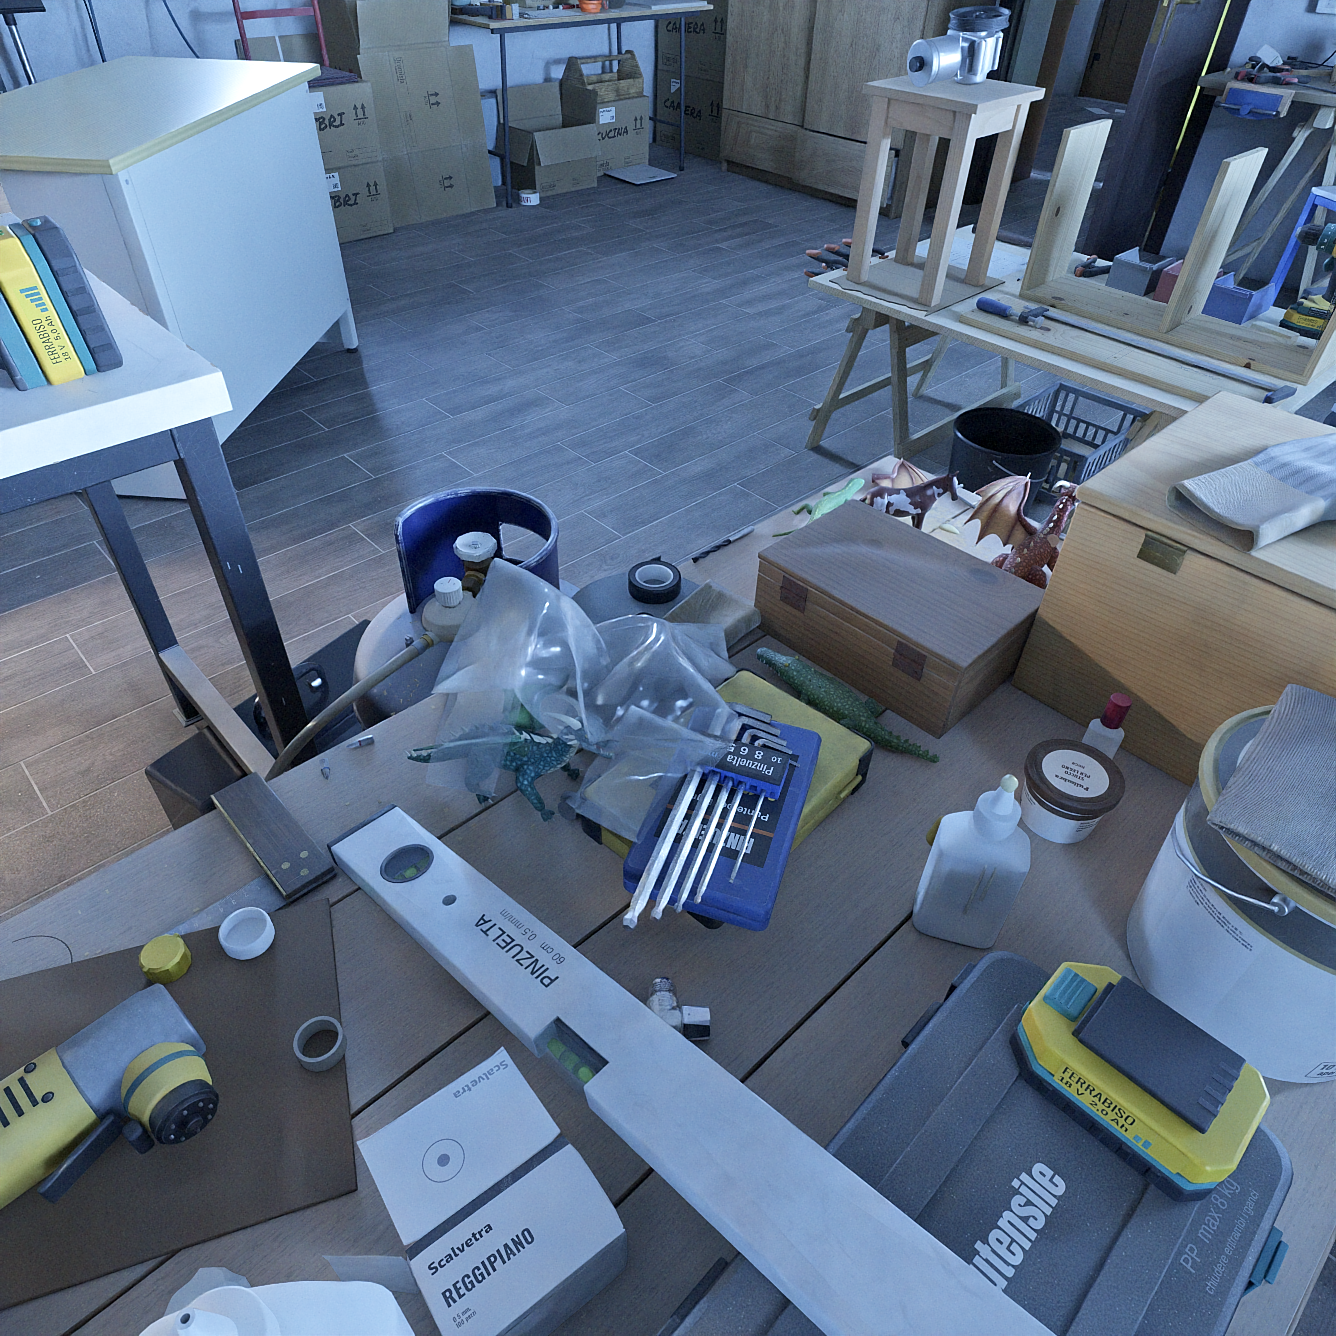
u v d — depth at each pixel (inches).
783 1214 18.37
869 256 93.51
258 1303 13.34
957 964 27.70
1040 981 23.42
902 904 29.25
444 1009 26.21
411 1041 25.48
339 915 28.43
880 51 169.06
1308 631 27.99
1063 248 93.25
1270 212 155.92
